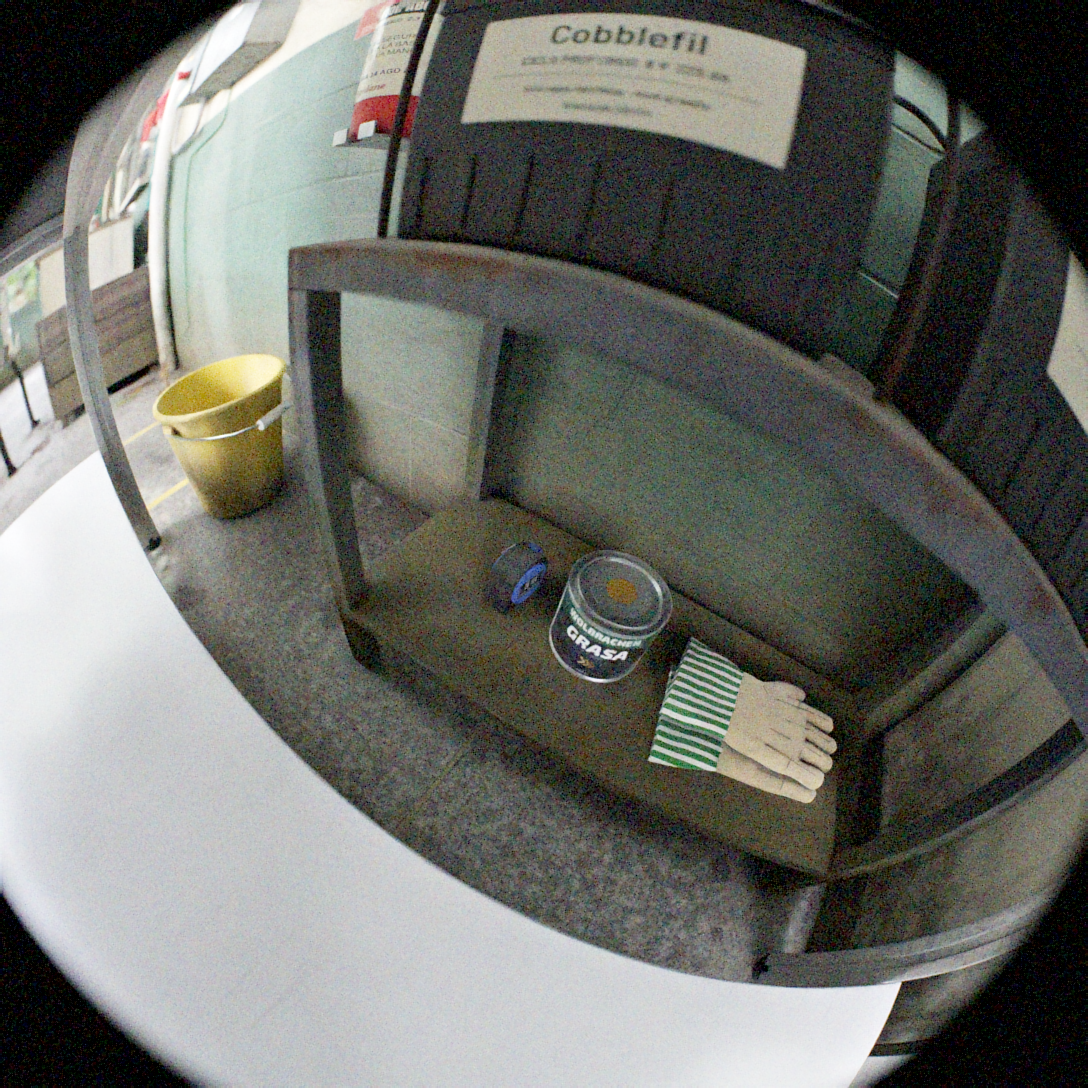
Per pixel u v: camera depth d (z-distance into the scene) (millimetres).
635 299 123
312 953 131
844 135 57
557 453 537
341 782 408
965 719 280
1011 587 80
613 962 160
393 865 191
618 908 351
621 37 64
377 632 415
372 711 484
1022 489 86
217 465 556
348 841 194
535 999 137
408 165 159
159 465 721
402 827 389
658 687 427
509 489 617
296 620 549
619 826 430
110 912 70
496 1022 121
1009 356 64
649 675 437
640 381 423
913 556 332
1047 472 69
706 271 139
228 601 537
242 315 726
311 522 692
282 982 106
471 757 469
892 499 108
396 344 562
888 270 201
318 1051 71
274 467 683
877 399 131
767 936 306
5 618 157
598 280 127
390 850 197
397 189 390
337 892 168
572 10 55
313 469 301
